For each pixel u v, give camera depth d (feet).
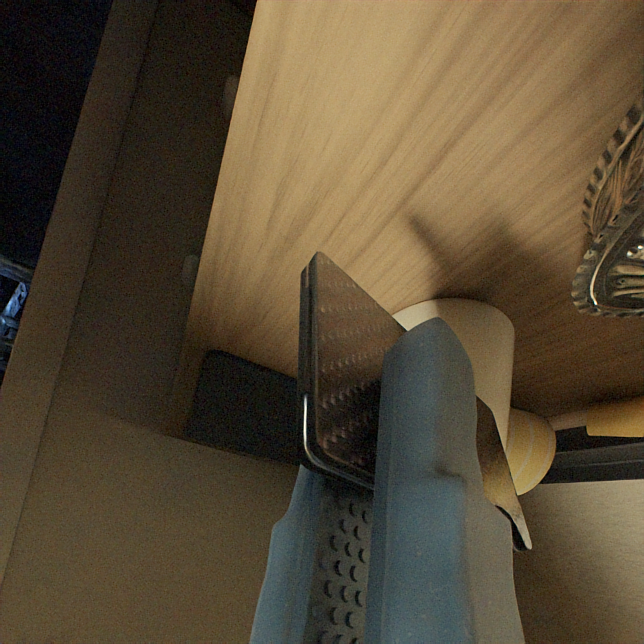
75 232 1.567
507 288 0.470
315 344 0.192
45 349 1.505
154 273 1.763
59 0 2.236
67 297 1.547
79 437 1.595
